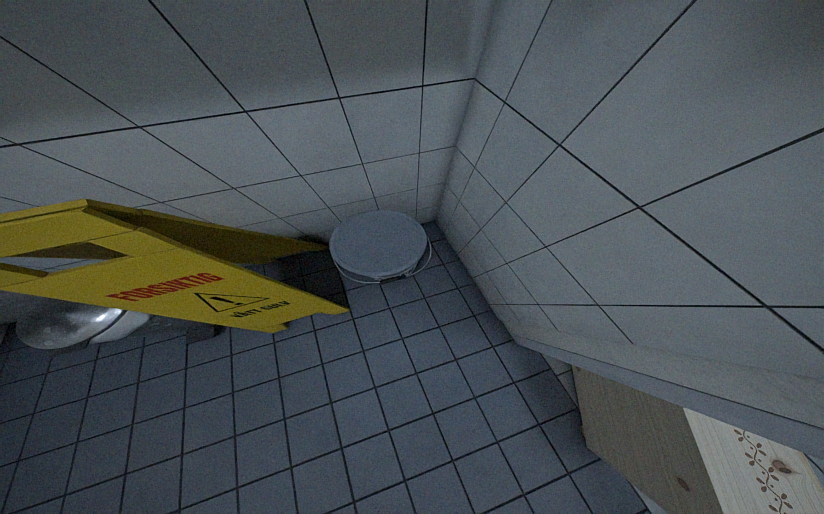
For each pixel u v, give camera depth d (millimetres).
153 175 333
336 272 782
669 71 152
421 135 413
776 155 128
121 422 567
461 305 723
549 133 255
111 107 239
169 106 254
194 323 590
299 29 222
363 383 612
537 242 359
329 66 261
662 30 147
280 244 552
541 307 434
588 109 207
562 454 538
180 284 321
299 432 558
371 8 222
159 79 228
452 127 416
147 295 321
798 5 106
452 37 269
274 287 416
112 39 193
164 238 246
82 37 188
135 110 248
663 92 158
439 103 355
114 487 507
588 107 207
